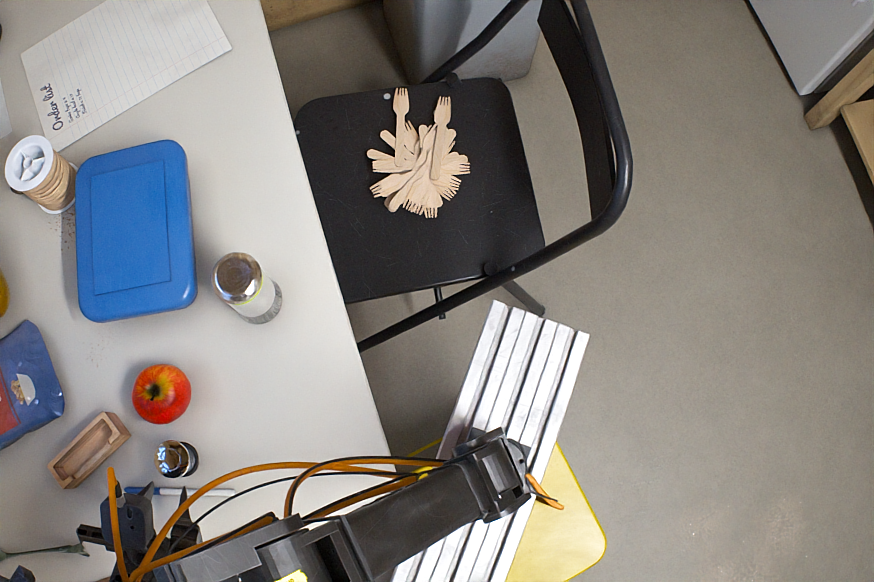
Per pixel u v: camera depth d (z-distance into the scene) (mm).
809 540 1522
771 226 1677
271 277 887
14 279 884
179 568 418
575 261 1653
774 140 1725
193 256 829
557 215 1674
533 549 1087
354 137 1222
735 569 1512
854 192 1701
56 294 880
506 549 786
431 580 779
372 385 1595
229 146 921
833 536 1523
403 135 1204
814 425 1579
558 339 833
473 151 1219
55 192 855
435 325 1622
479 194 1204
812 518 1533
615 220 905
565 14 961
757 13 1748
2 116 933
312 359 867
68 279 884
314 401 858
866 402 1590
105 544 691
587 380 1600
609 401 1591
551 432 813
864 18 1319
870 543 1516
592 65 897
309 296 882
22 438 842
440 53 1509
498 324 837
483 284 1157
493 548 786
